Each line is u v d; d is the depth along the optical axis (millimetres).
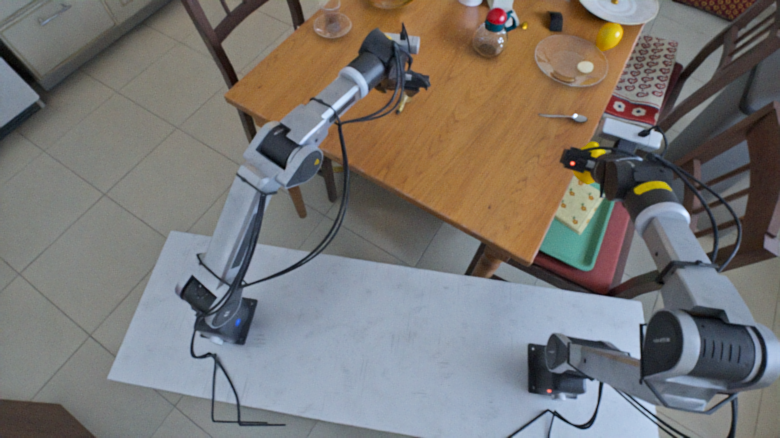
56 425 1245
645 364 407
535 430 707
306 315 796
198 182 1835
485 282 834
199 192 1811
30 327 1518
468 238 1728
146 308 796
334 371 748
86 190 1806
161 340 768
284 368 749
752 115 961
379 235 1727
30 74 1975
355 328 786
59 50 1969
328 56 1167
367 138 1030
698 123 1640
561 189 969
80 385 1427
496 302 814
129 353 755
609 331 790
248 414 1398
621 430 708
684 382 393
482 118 1068
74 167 1863
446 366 756
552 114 1079
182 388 729
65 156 1892
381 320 794
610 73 1157
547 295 823
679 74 1577
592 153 749
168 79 2132
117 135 1954
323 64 1151
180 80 2130
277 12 2399
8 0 1692
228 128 1983
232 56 2219
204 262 653
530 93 1113
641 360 413
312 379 741
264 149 626
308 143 622
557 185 974
